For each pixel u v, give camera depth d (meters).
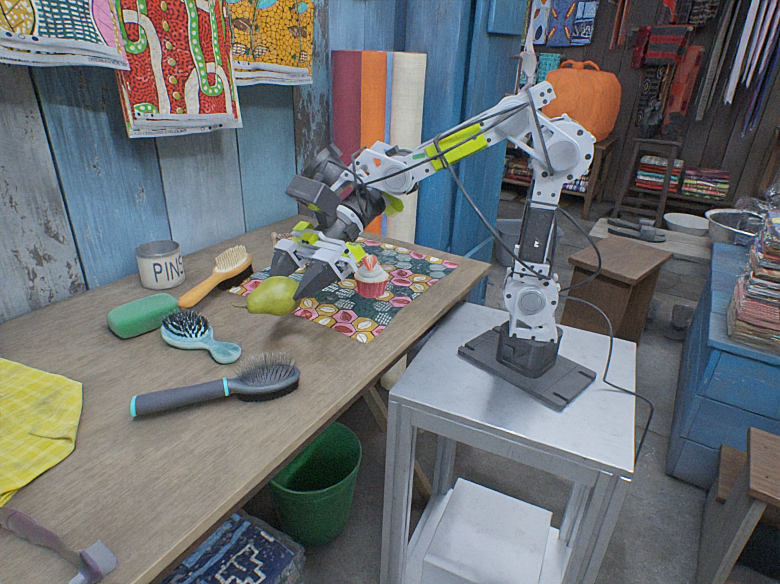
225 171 1.167
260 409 0.675
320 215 0.739
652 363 2.136
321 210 0.699
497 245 3.036
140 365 0.751
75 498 0.534
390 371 1.845
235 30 0.986
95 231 0.940
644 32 3.683
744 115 3.307
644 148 3.322
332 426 1.382
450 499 1.147
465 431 0.754
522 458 0.730
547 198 0.706
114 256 0.986
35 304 0.883
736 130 3.727
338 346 0.822
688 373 1.723
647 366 2.114
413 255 1.186
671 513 1.441
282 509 1.230
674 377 2.050
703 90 3.381
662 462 1.620
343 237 0.754
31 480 0.552
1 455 0.577
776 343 1.269
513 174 4.143
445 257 1.186
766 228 1.298
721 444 1.393
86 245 0.932
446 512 1.115
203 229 1.157
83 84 0.854
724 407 1.384
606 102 3.608
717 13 3.539
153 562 0.475
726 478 1.279
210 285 0.912
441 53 1.613
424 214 1.870
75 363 0.748
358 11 1.422
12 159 0.794
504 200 4.297
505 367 0.843
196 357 0.776
